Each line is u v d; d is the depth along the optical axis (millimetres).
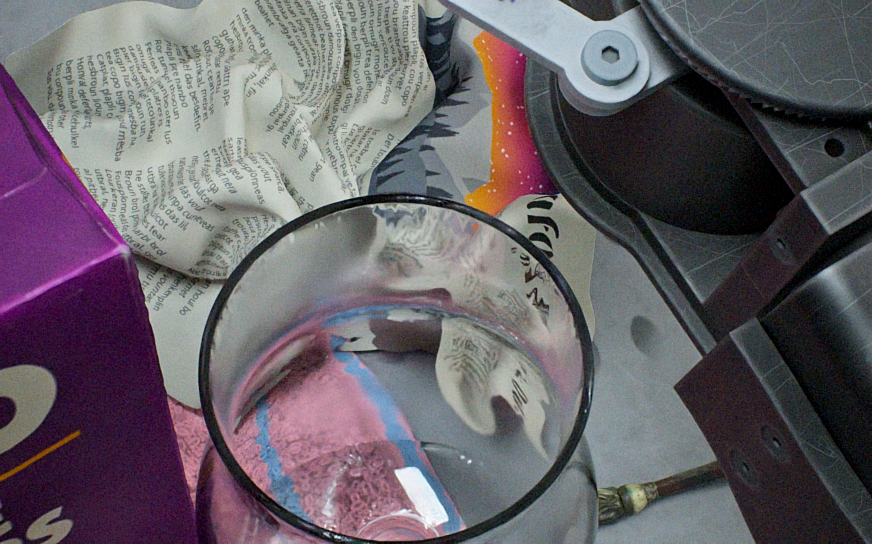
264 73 634
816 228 328
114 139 623
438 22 682
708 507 620
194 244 618
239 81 630
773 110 333
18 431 437
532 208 623
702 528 618
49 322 413
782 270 345
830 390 333
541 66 403
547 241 629
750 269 354
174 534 524
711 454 627
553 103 399
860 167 329
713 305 384
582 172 397
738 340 339
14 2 687
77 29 642
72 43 642
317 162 638
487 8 341
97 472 471
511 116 662
